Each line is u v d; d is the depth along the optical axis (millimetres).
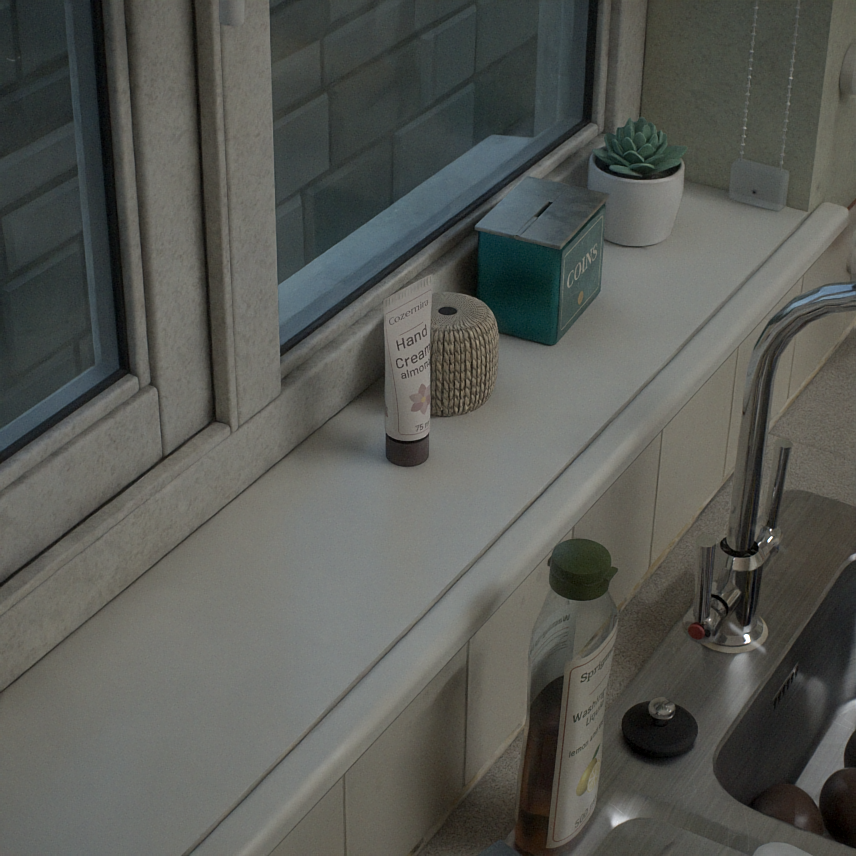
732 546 1435
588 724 1225
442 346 1355
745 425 1378
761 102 1660
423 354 1303
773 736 1489
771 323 1330
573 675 1182
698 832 1304
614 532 1449
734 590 1436
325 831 1147
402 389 1299
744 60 1650
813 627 1518
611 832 1306
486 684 1309
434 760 1267
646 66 1704
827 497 1641
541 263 1443
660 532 1549
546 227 1452
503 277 1465
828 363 1841
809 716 1570
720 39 1653
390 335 1277
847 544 1584
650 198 1588
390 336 1277
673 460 1525
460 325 1360
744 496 1408
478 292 1483
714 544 1359
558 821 1252
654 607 1514
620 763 1356
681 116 1709
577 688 1191
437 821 1301
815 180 1678
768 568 1555
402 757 1218
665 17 1671
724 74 1666
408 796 1246
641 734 1367
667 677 1437
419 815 1272
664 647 1465
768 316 1641
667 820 1315
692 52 1673
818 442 1721
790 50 1622
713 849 1292
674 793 1330
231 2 1054
